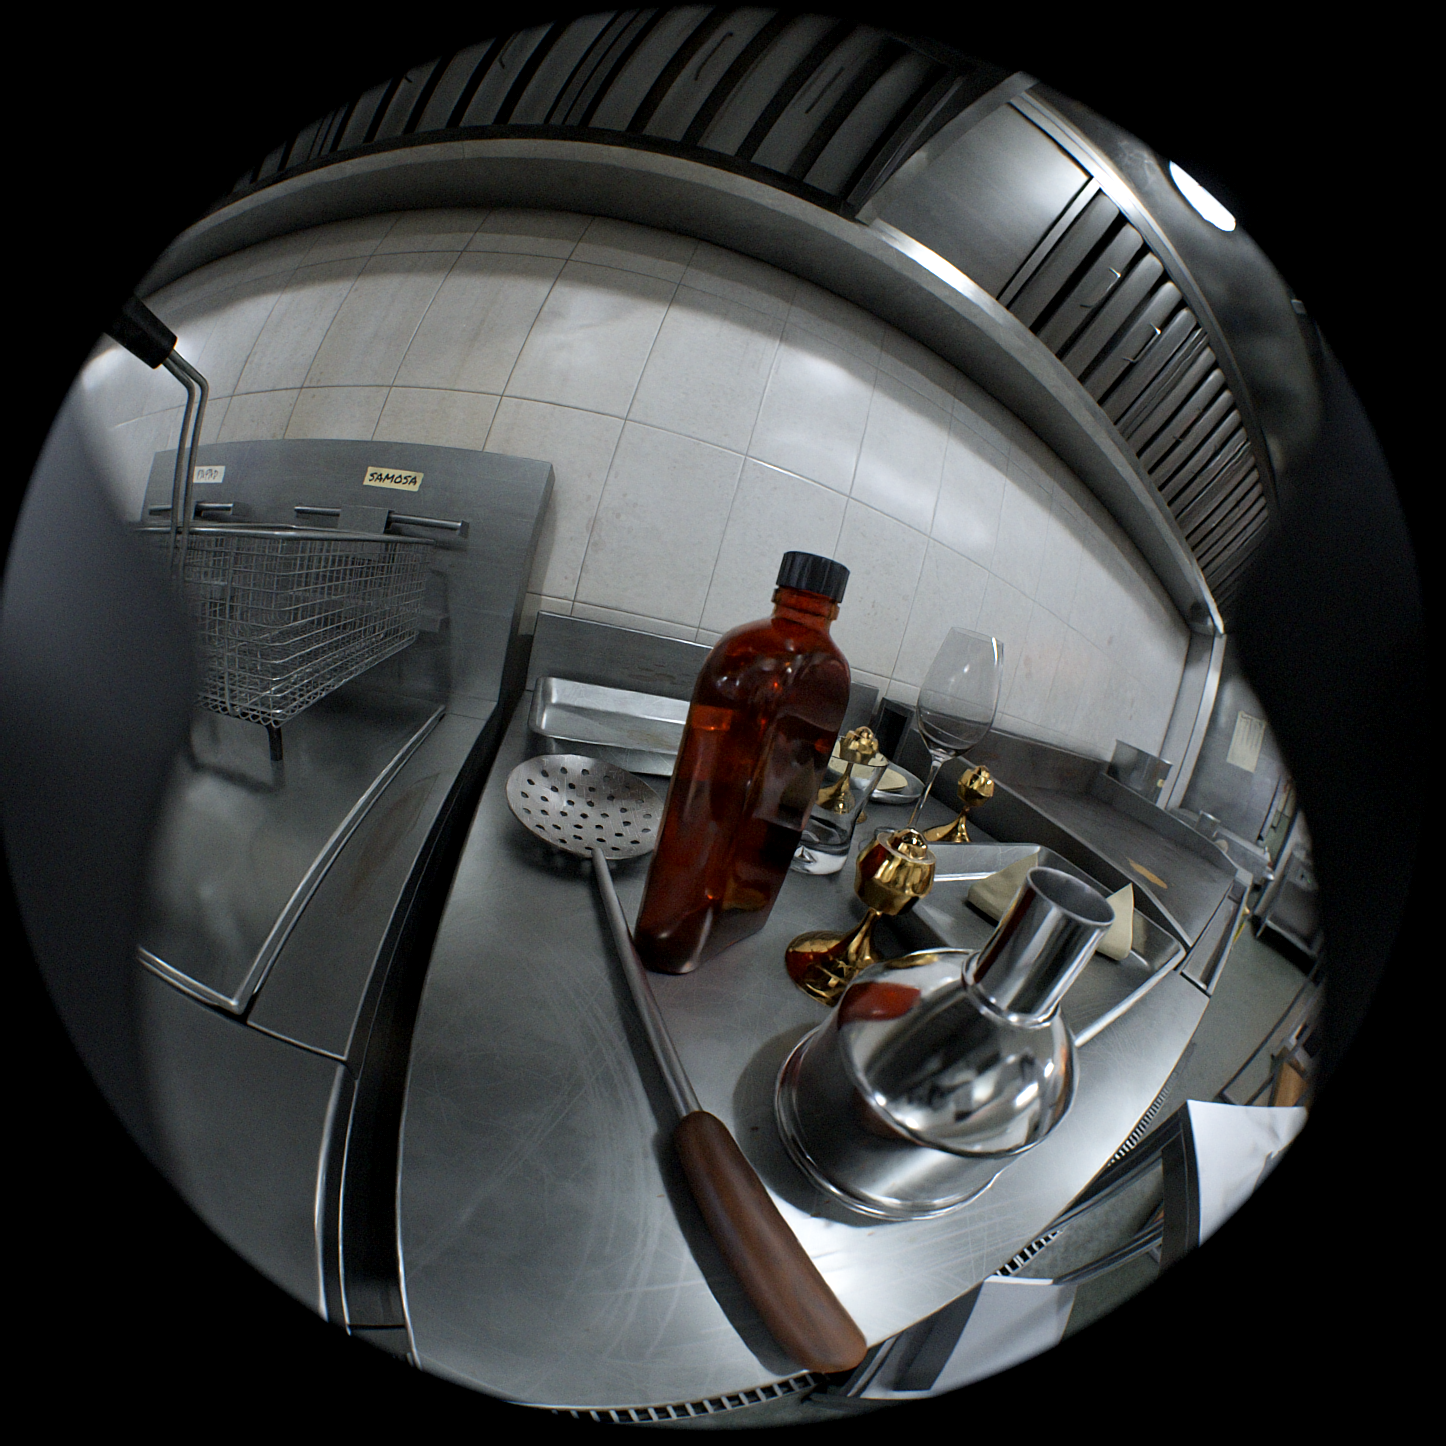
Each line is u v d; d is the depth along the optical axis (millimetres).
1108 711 1194
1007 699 989
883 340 641
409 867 218
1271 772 1062
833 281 545
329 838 194
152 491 242
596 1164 98
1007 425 767
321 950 136
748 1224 72
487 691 547
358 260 315
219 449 293
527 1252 54
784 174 317
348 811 225
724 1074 153
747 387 621
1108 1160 76
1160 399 506
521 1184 80
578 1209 77
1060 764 960
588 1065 142
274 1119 52
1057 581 939
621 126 221
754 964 230
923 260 416
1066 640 1010
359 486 412
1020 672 979
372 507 393
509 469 471
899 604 819
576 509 618
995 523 831
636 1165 101
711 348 583
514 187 313
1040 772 935
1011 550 865
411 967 205
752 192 346
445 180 245
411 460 426
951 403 718
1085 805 882
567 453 587
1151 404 530
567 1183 87
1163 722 1442
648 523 655
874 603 803
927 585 825
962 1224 71
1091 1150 88
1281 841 2595
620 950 201
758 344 597
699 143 268
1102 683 1134
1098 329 435
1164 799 1454
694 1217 83
